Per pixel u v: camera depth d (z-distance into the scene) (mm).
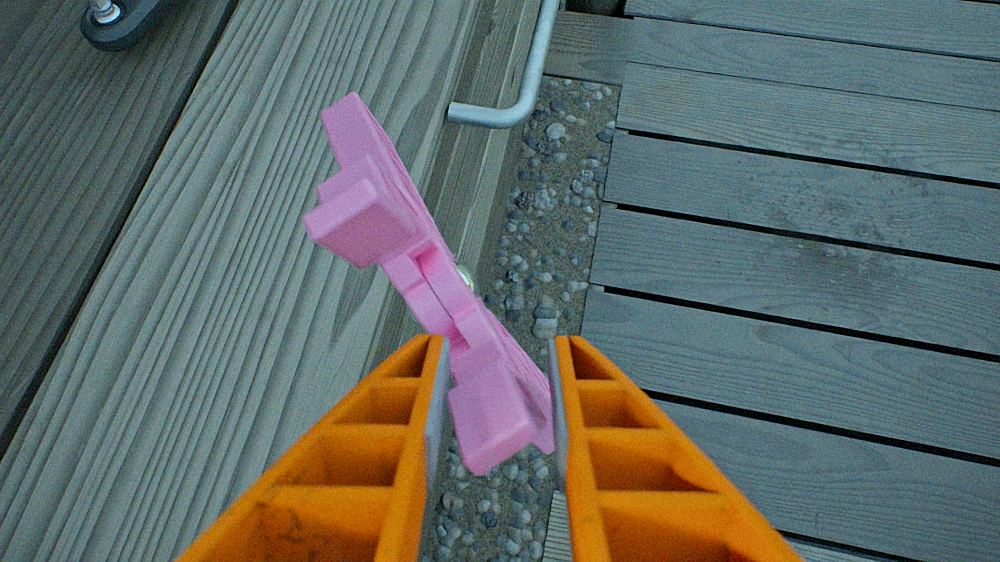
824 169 918
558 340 124
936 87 972
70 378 265
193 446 252
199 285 281
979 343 806
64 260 288
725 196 904
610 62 1012
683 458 92
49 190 304
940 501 731
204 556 74
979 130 938
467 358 134
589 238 886
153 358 267
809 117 956
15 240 293
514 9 635
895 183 905
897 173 923
